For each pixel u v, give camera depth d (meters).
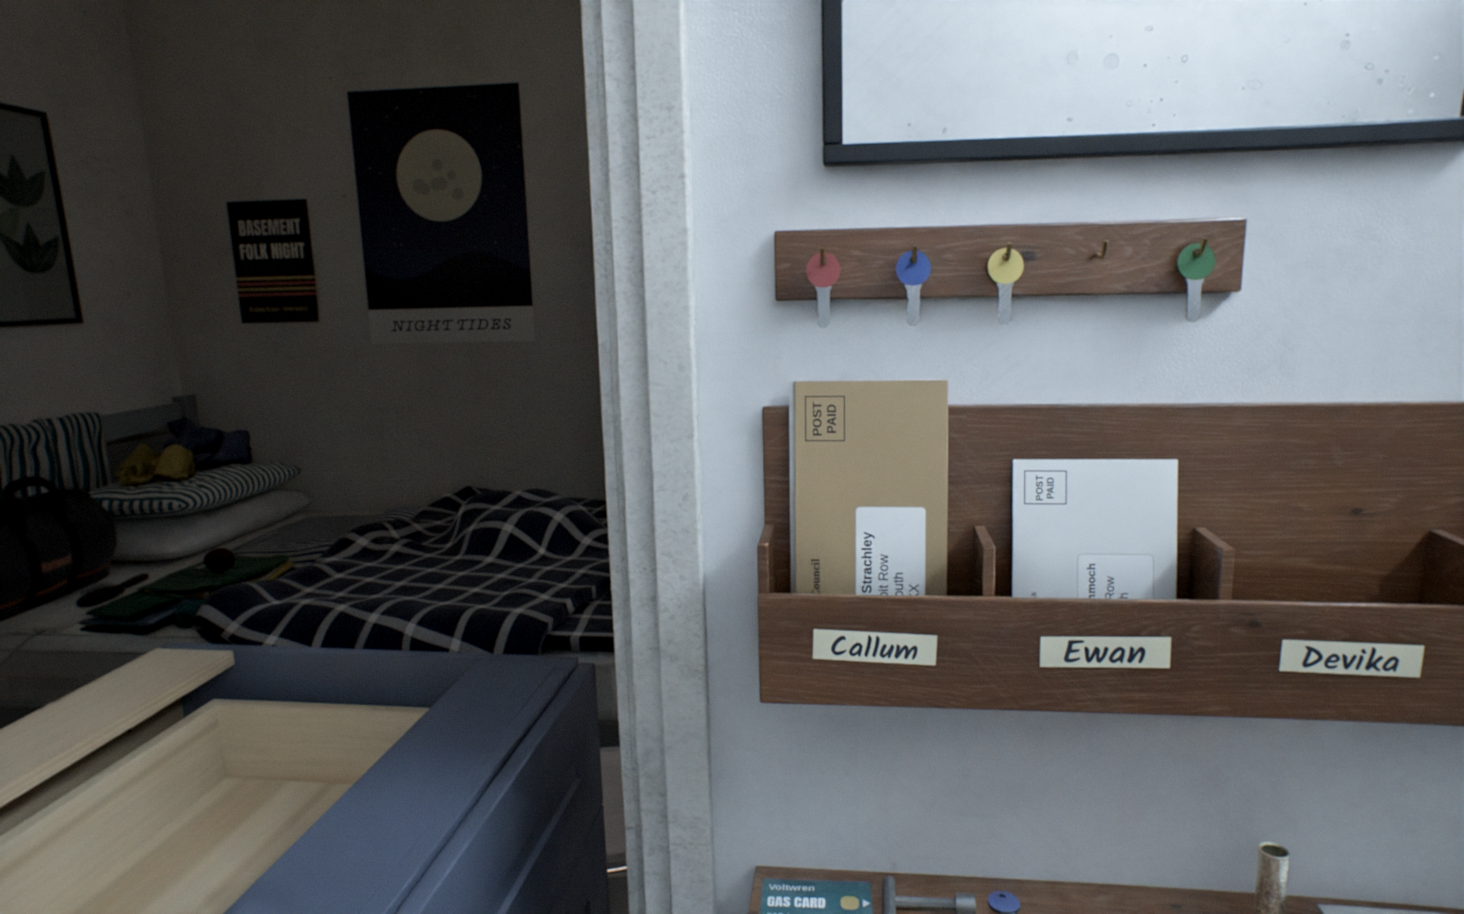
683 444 0.679
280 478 3.092
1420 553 0.642
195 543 2.698
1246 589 0.661
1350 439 0.633
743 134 0.649
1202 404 0.641
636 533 0.704
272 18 3.019
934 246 0.637
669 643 0.711
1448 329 0.620
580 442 3.175
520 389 3.164
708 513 0.706
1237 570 0.659
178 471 2.734
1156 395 0.650
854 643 0.640
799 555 0.678
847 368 0.672
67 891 0.915
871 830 0.741
